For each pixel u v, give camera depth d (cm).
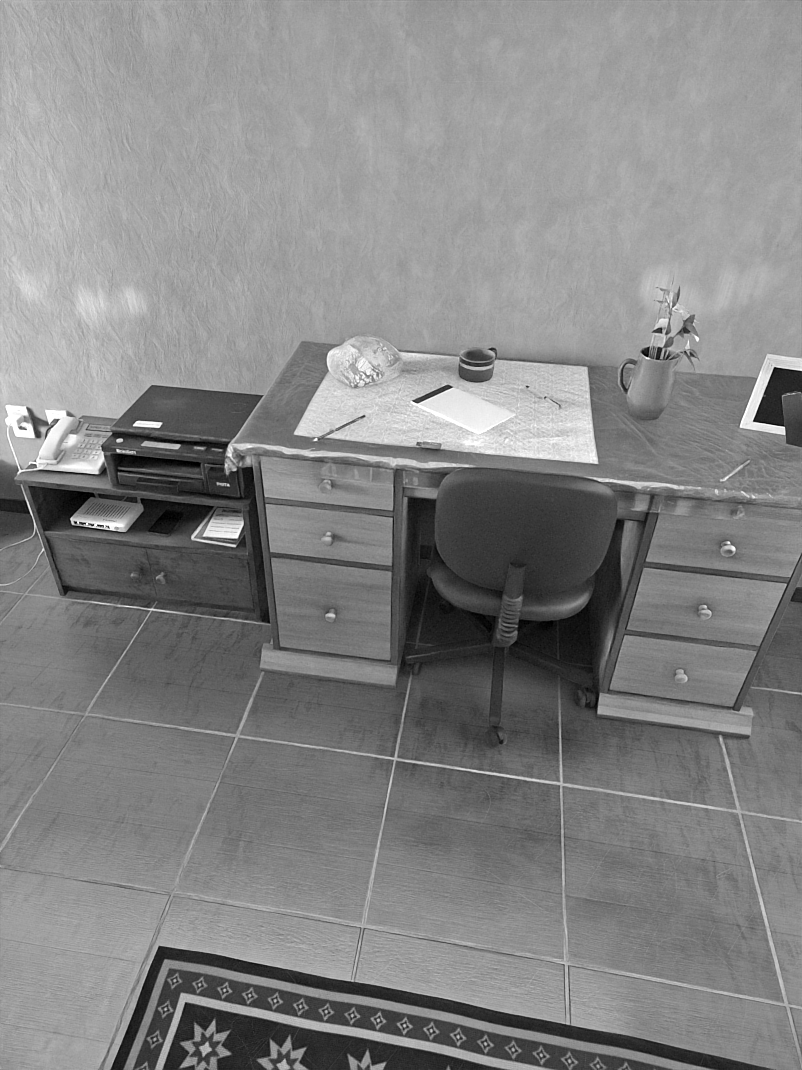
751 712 202.9
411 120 182.7
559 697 214.1
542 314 205.4
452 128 182.3
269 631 233.2
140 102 190.3
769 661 227.1
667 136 176.4
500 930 161.8
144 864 172.3
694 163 178.8
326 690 214.4
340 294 211.2
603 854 176.2
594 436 177.1
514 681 218.4
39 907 164.4
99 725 203.3
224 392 228.0
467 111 179.7
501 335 210.8
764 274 190.8
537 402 190.5
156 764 193.6
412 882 169.8
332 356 196.2
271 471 180.4
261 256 208.4
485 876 171.3
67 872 170.6
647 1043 145.1
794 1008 151.6
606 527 158.2
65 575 238.8
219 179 198.1
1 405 253.2
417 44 173.5
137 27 180.8
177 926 161.5
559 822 182.5
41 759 194.5
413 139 185.1
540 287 201.2
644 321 202.3
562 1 164.8
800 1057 145.1
